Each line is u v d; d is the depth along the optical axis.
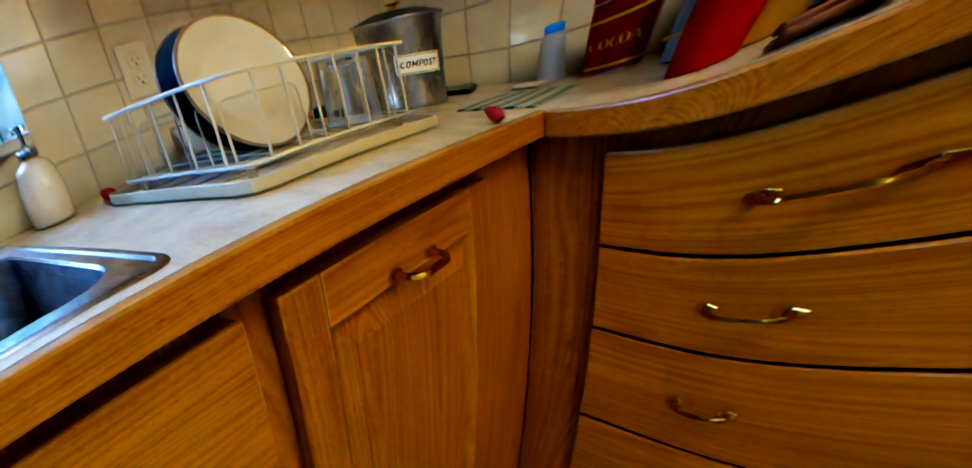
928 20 0.381
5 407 0.302
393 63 0.808
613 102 0.509
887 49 0.392
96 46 0.768
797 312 0.492
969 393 0.464
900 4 0.391
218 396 0.428
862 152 0.425
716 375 0.584
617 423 0.769
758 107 0.454
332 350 0.493
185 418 0.415
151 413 0.394
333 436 0.542
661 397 0.671
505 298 0.745
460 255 0.592
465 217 0.563
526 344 0.865
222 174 0.630
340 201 0.402
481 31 0.981
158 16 0.802
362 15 1.059
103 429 0.374
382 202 0.432
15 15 0.671
